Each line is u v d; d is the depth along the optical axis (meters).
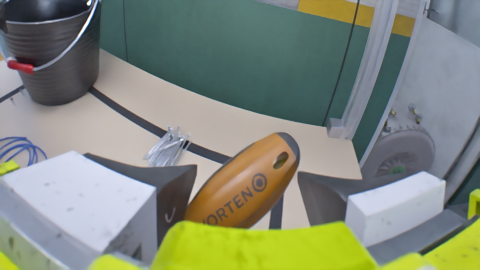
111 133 0.344
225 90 0.721
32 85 0.278
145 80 0.549
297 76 0.646
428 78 1.117
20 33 0.236
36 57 0.269
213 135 0.431
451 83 0.866
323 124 0.660
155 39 0.755
